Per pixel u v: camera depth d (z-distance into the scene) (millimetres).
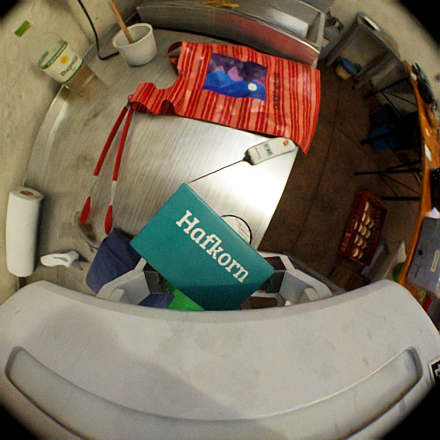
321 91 1136
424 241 393
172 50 297
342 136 1166
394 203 1203
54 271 344
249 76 299
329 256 1237
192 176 327
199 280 78
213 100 302
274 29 229
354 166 1184
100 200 331
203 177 327
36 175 326
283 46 272
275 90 309
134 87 313
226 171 327
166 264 77
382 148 1054
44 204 331
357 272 1252
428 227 382
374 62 680
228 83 309
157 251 76
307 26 284
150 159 325
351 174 1189
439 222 306
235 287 79
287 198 1206
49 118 289
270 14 285
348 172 1188
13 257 242
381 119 994
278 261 93
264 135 321
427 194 433
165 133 321
